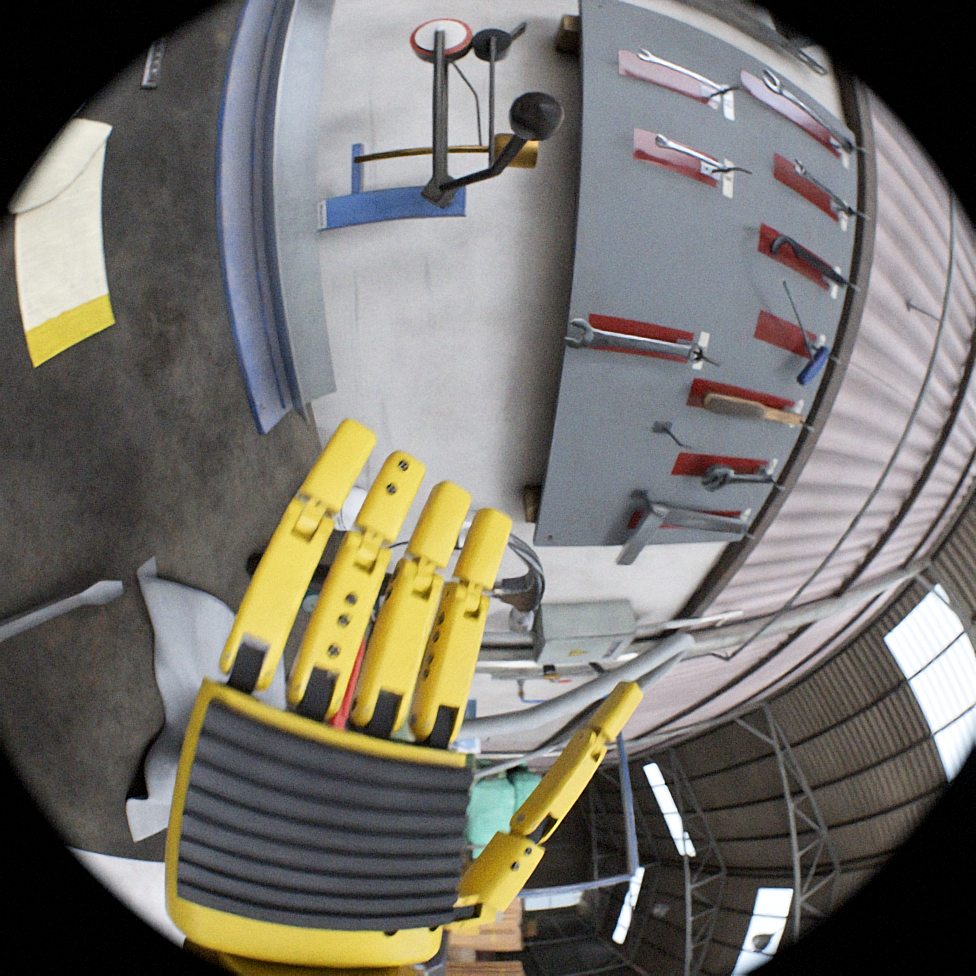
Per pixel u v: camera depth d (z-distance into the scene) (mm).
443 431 621
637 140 235
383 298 466
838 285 269
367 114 264
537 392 570
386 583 311
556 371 545
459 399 581
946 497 757
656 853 4844
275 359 325
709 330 393
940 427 468
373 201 273
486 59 135
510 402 583
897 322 347
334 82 210
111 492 134
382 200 274
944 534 974
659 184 272
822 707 2310
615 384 460
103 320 101
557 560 851
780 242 256
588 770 99
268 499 358
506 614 1024
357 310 476
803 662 2118
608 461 546
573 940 3499
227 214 182
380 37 157
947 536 962
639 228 317
